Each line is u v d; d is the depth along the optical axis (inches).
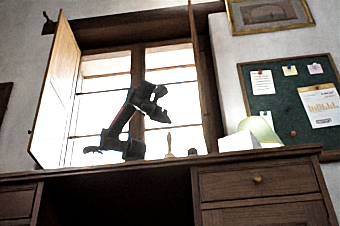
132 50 113.50
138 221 62.89
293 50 96.27
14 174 50.93
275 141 66.05
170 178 51.63
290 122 82.47
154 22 111.27
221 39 102.28
